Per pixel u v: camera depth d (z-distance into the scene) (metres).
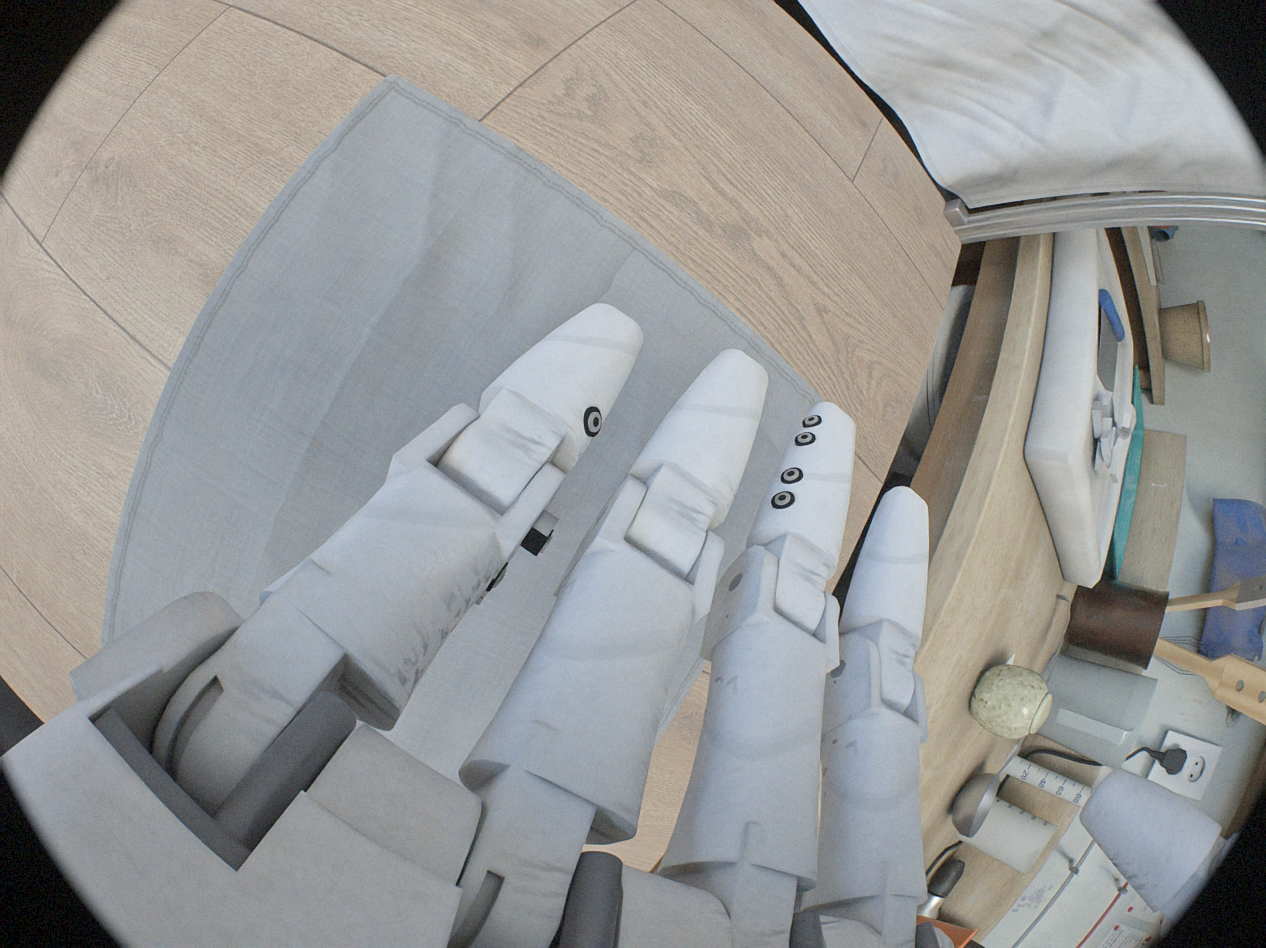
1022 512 0.342
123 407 0.131
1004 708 0.299
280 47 0.130
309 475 0.179
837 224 0.290
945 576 0.302
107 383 0.124
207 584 0.159
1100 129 0.172
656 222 0.235
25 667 0.085
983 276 0.439
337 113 0.157
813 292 0.285
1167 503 0.482
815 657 0.054
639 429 0.243
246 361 0.160
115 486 0.132
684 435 0.065
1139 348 0.540
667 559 0.057
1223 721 0.225
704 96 0.237
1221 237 0.396
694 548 0.058
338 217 0.168
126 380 0.130
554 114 0.203
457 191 0.190
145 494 0.141
